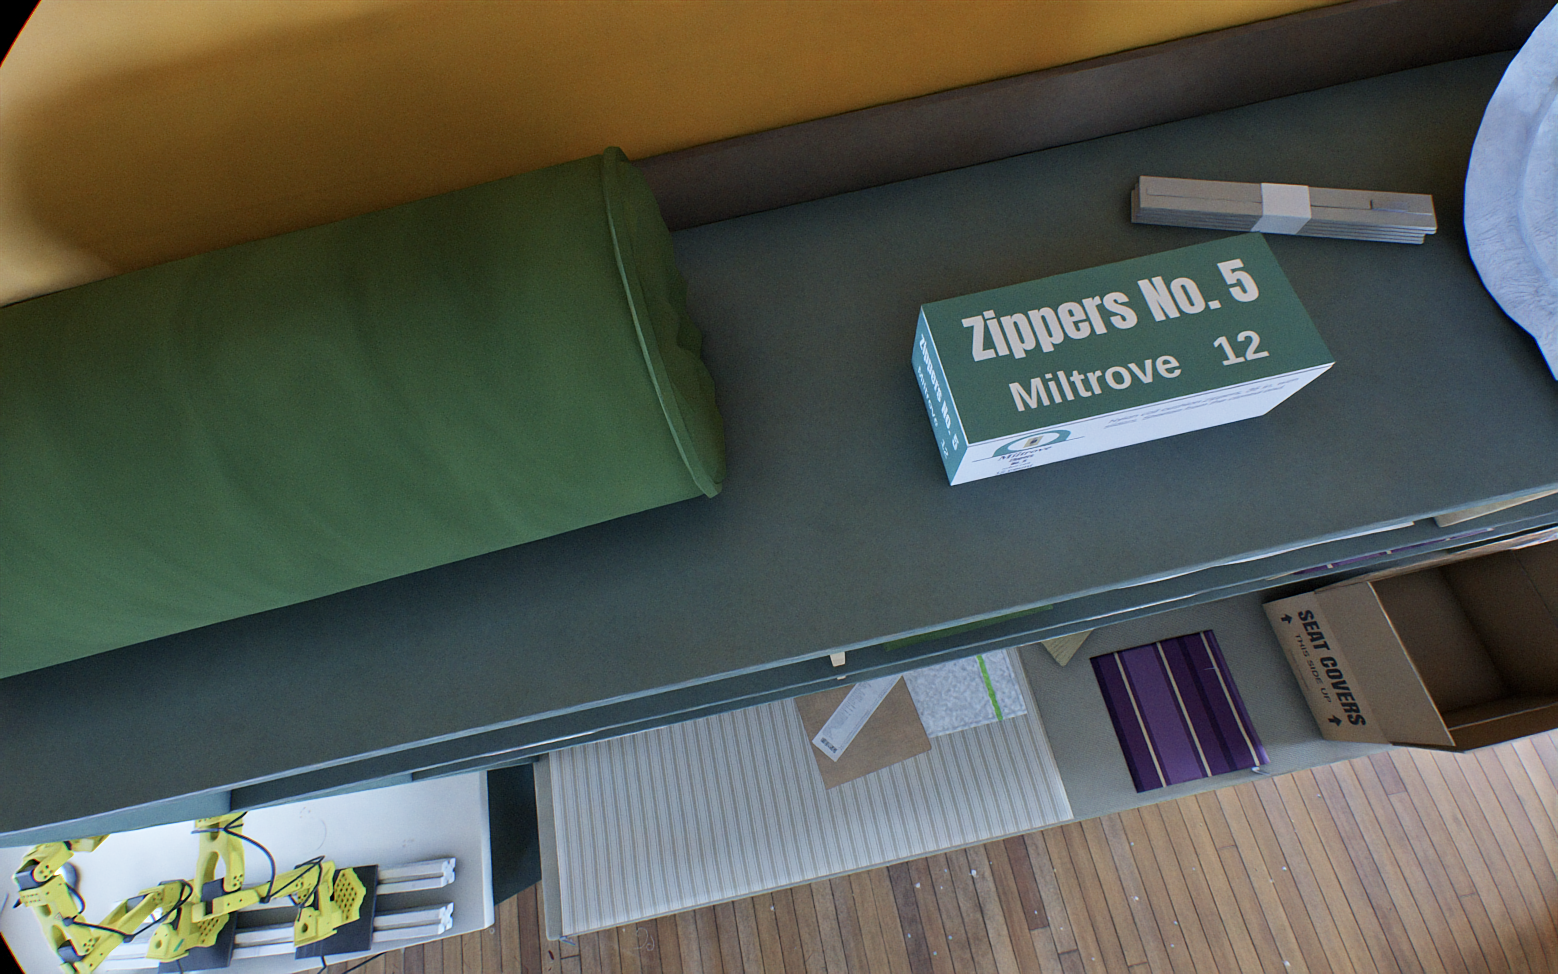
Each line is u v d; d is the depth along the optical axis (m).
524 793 1.438
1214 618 1.271
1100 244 0.444
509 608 0.390
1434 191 0.439
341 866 1.228
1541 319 0.388
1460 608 1.241
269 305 0.257
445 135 0.378
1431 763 1.894
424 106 0.360
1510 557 1.133
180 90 0.326
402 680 0.380
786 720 1.265
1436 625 1.234
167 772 0.373
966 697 1.252
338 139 0.367
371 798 1.264
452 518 0.290
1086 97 0.439
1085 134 0.470
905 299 0.441
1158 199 0.435
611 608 0.386
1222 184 0.435
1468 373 0.395
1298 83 0.467
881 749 1.228
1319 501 0.376
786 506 0.398
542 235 0.259
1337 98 0.471
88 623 0.295
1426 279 0.418
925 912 1.863
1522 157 0.383
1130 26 0.406
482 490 0.282
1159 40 0.420
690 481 0.312
